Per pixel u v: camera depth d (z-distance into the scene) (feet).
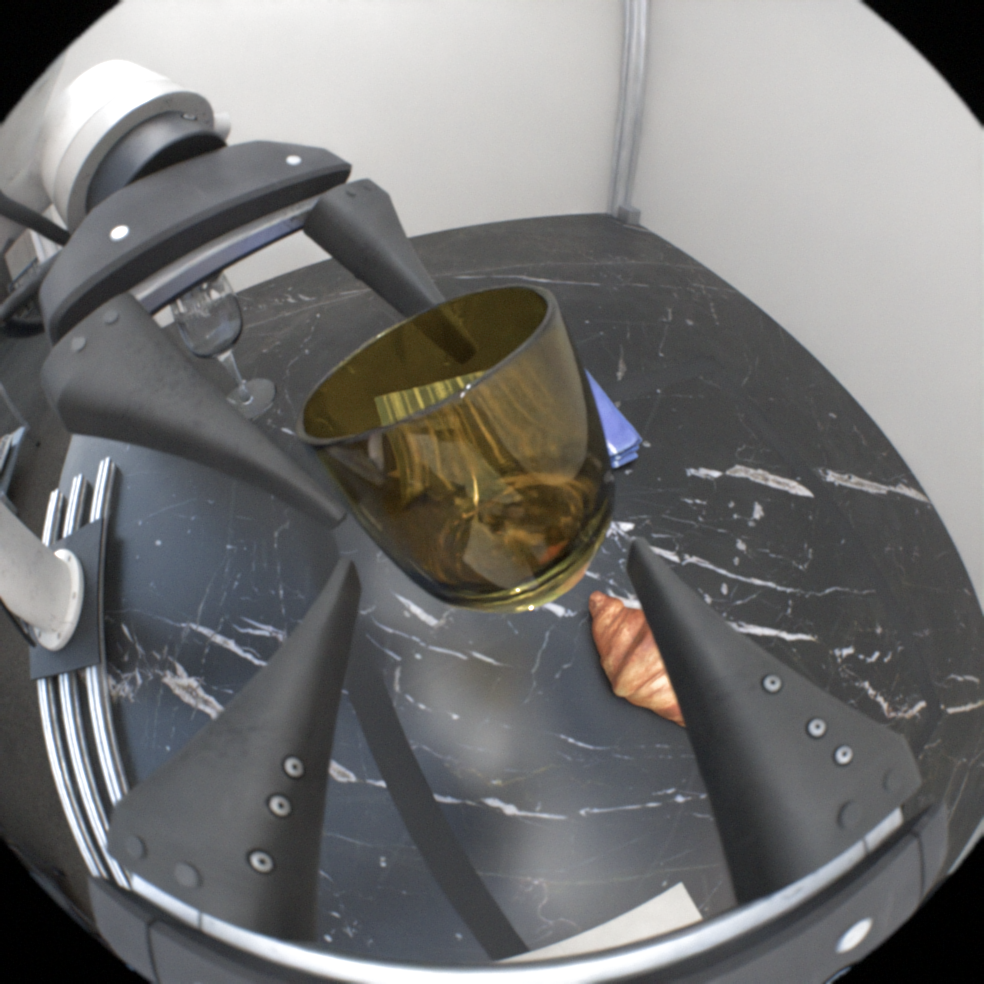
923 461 1.248
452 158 2.060
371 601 1.084
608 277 2.079
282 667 0.210
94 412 0.208
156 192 0.239
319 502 0.314
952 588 0.956
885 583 1.035
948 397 0.999
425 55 1.409
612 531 1.205
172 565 1.112
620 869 0.655
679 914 0.530
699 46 1.180
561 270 2.105
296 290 2.058
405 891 0.626
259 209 0.348
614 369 1.617
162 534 1.177
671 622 0.245
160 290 0.277
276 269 2.163
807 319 1.736
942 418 1.069
